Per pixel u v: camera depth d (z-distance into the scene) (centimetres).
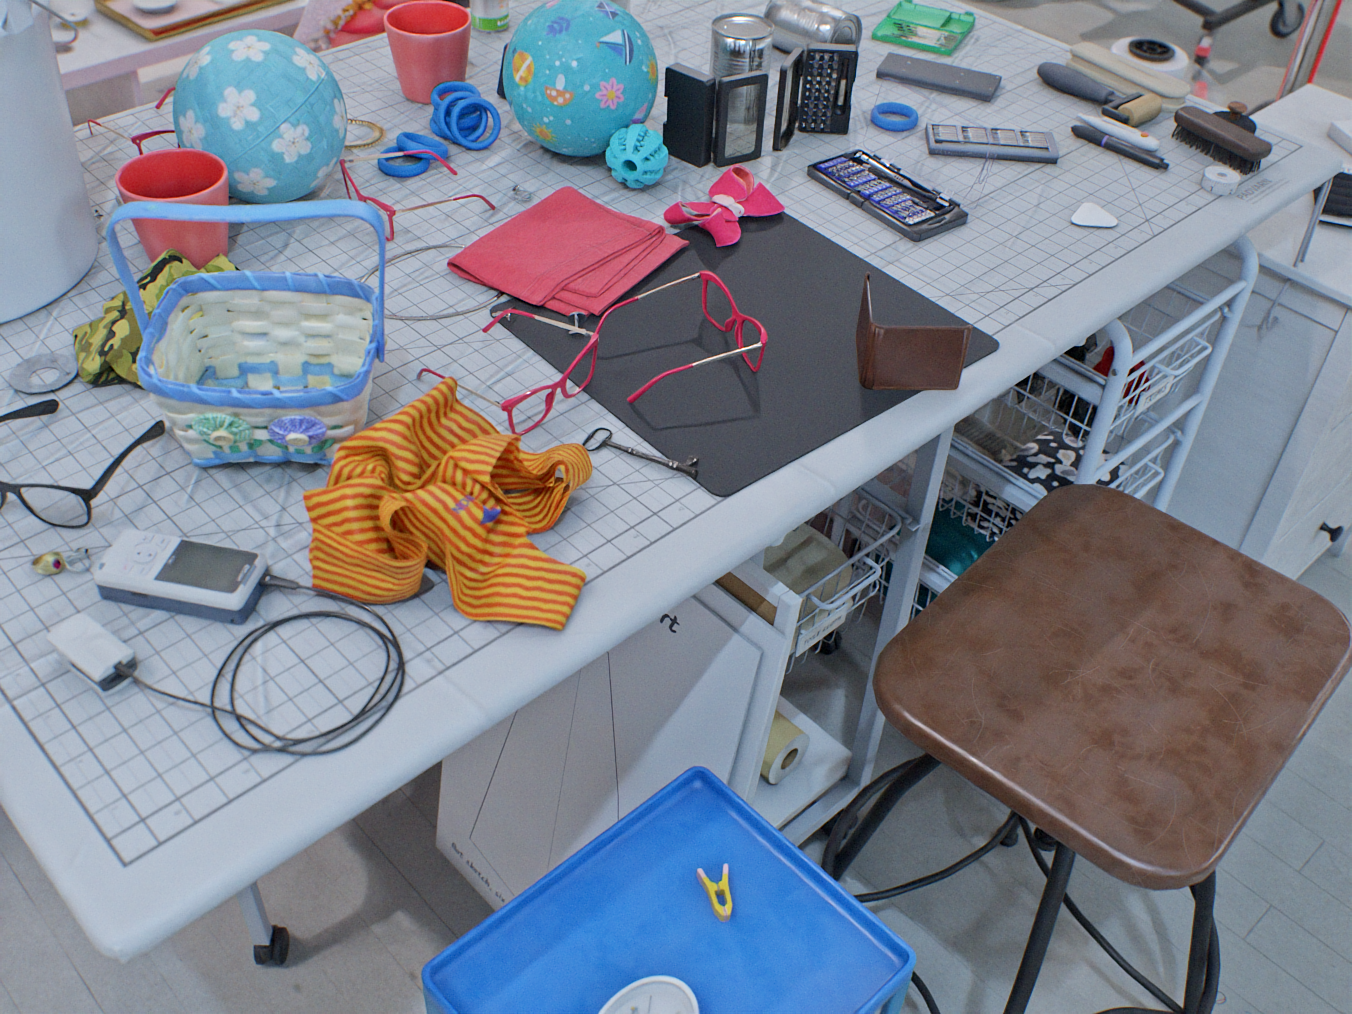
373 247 139.2
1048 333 132.7
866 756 182.7
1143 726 124.2
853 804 173.6
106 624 99.0
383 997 176.6
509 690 96.1
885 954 109.5
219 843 85.6
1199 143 165.5
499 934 109.3
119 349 119.2
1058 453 191.9
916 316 133.4
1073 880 194.4
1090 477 165.6
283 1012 174.4
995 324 133.5
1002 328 133.0
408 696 95.2
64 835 85.5
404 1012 175.2
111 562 99.6
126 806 87.3
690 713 138.7
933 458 146.6
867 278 126.6
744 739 135.0
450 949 106.2
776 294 135.3
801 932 110.7
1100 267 142.5
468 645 99.0
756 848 116.5
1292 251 176.4
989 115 168.8
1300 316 177.1
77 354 121.4
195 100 132.8
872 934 110.5
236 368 117.8
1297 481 187.9
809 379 124.8
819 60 157.0
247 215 99.5
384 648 98.5
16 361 122.4
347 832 195.3
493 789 175.6
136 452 113.6
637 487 112.9
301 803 88.1
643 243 138.7
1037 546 141.8
